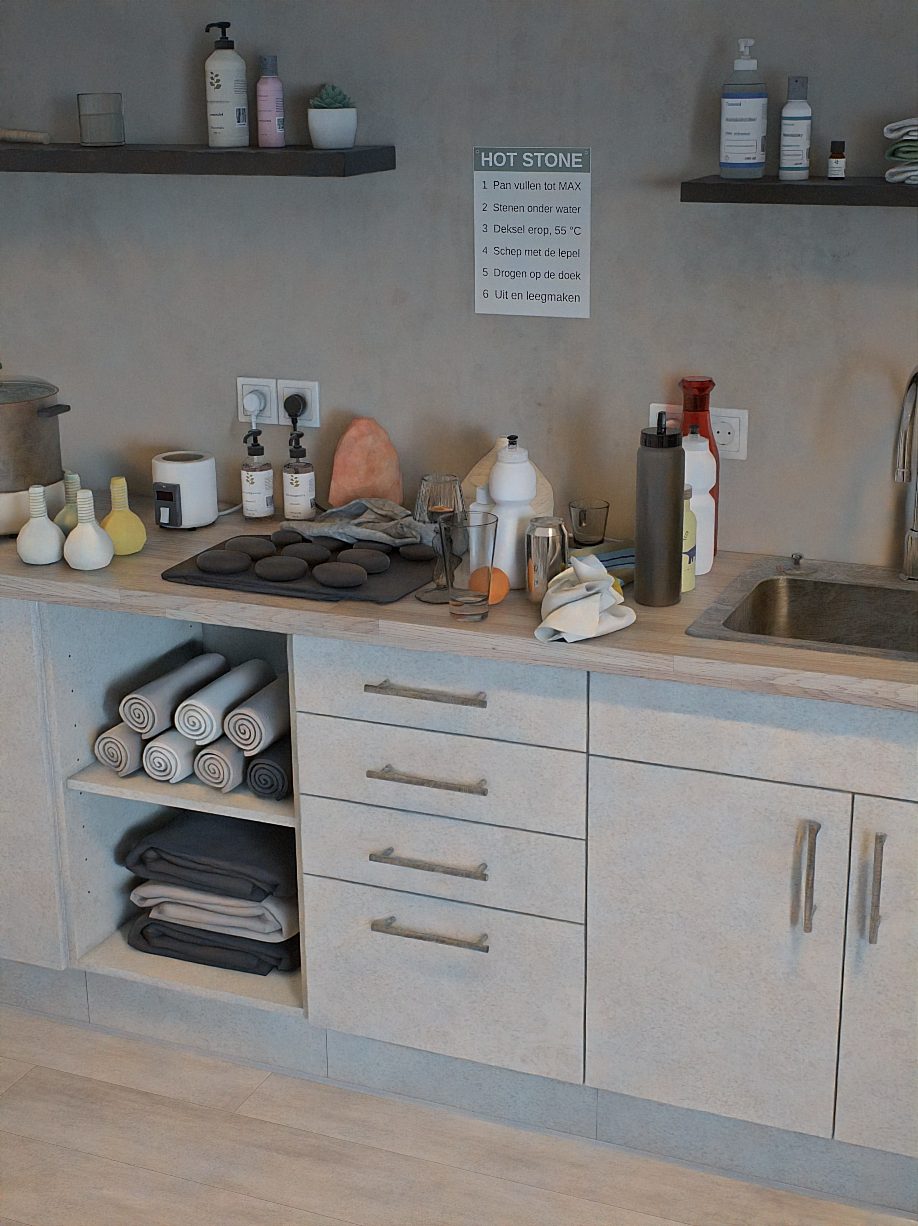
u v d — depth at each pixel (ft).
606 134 9.627
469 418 10.416
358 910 9.555
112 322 11.198
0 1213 9.143
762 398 9.696
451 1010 9.499
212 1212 9.129
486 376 10.300
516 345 10.173
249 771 9.880
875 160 9.117
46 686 10.055
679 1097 9.090
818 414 9.599
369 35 10.000
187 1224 9.038
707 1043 8.936
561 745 8.789
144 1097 10.143
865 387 9.460
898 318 9.292
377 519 10.089
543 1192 9.254
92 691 10.390
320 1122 9.884
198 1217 9.091
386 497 10.341
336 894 9.583
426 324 10.357
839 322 9.418
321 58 10.152
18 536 9.884
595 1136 9.619
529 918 9.144
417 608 9.020
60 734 10.140
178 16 10.430
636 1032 9.082
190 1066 10.447
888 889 8.321
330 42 10.103
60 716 10.121
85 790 10.207
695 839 8.644
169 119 10.642
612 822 8.797
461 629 8.684
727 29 9.224
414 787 9.196
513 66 9.725
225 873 10.291
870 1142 8.730
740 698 8.346
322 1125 9.856
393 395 10.569
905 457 8.547
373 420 10.334
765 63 9.197
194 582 9.474
